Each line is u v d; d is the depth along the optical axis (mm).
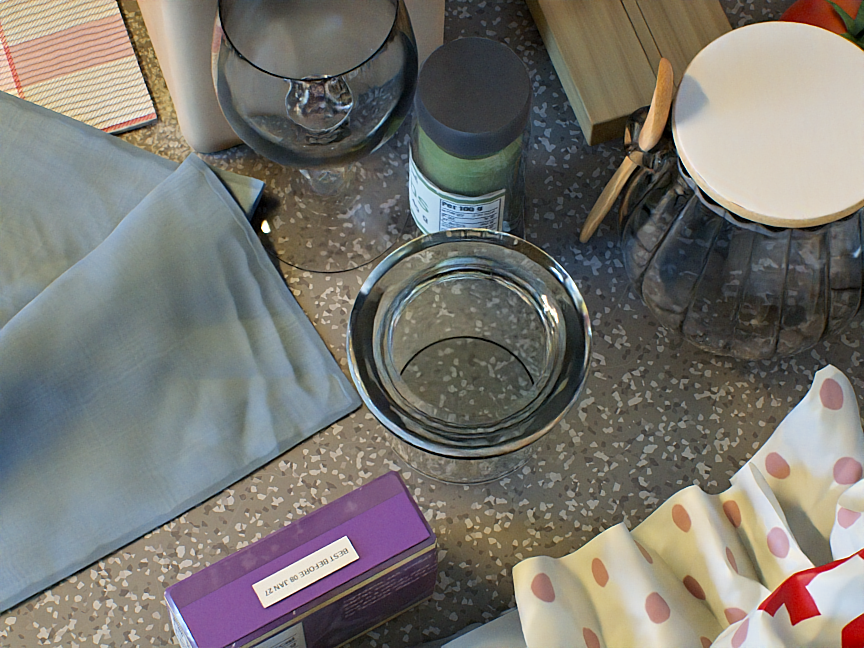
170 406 839
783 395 848
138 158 884
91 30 907
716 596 790
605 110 878
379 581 757
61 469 828
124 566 815
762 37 779
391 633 806
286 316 857
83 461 830
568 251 872
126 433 834
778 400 847
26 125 887
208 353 847
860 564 740
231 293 857
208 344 848
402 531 753
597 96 881
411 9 842
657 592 780
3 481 823
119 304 837
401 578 767
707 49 776
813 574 743
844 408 795
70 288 836
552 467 834
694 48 891
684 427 841
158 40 882
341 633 785
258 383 845
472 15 917
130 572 814
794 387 849
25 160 880
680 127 763
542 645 771
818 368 852
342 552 749
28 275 854
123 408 836
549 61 908
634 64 887
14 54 902
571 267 869
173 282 849
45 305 831
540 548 820
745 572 799
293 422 838
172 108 896
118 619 806
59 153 882
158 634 804
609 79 884
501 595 812
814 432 796
